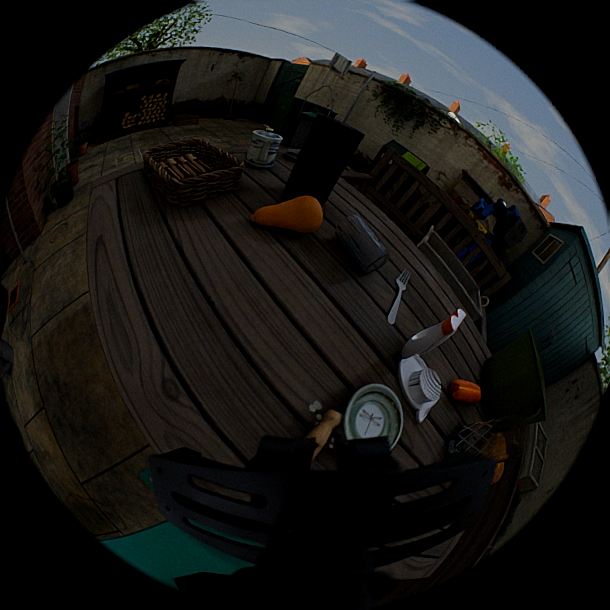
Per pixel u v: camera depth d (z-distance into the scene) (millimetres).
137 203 242
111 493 223
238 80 2293
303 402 203
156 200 272
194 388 166
